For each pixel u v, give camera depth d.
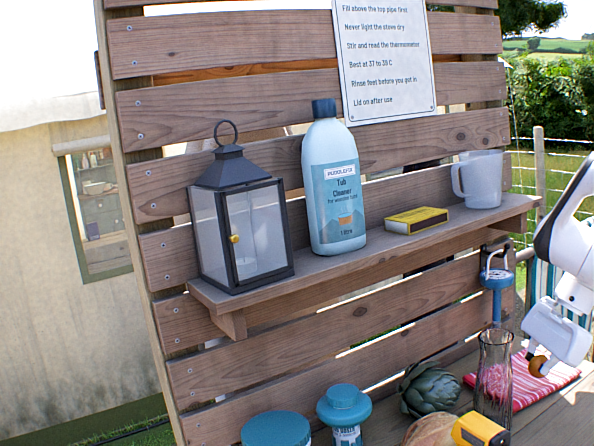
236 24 0.796
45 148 2.144
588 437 0.810
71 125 2.173
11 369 2.172
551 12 27.621
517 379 1.035
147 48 0.730
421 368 0.968
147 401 2.561
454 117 1.070
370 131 0.959
